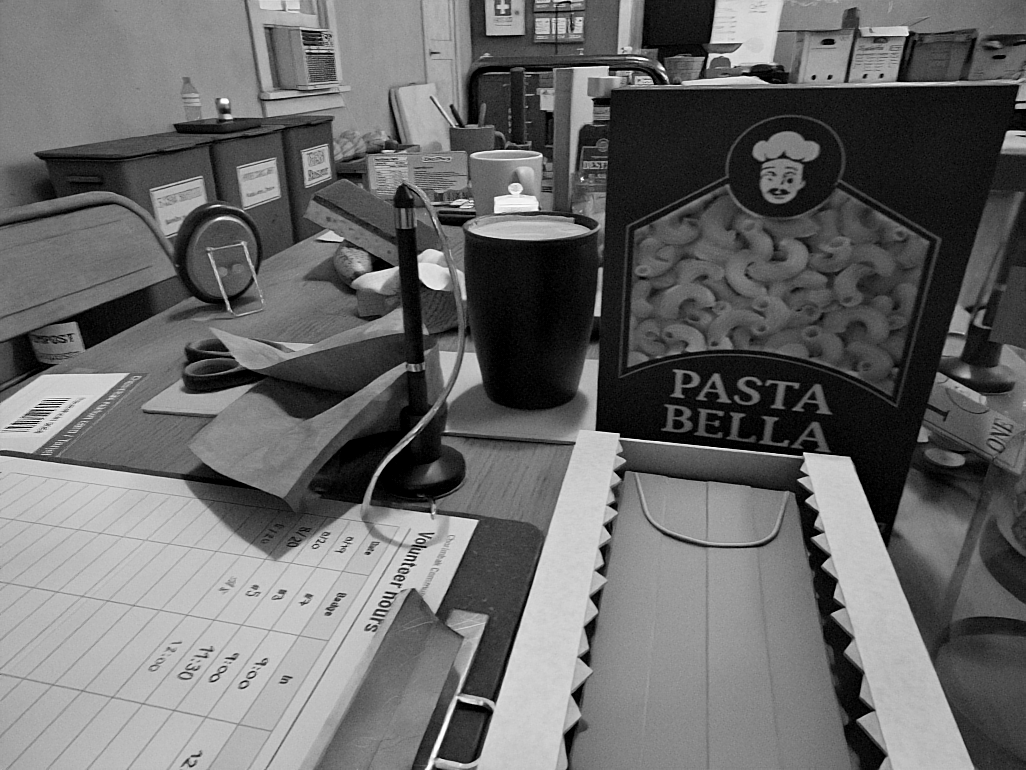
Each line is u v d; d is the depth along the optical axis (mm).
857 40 4770
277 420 381
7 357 2257
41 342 2149
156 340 557
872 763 166
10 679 245
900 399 281
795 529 237
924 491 350
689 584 213
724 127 259
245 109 3464
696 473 270
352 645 255
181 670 246
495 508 342
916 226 253
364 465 380
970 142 238
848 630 178
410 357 335
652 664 186
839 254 265
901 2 6506
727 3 6693
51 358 2171
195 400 451
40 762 216
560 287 386
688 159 267
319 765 203
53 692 239
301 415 400
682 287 289
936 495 347
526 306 387
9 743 222
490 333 406
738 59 6693
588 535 214
